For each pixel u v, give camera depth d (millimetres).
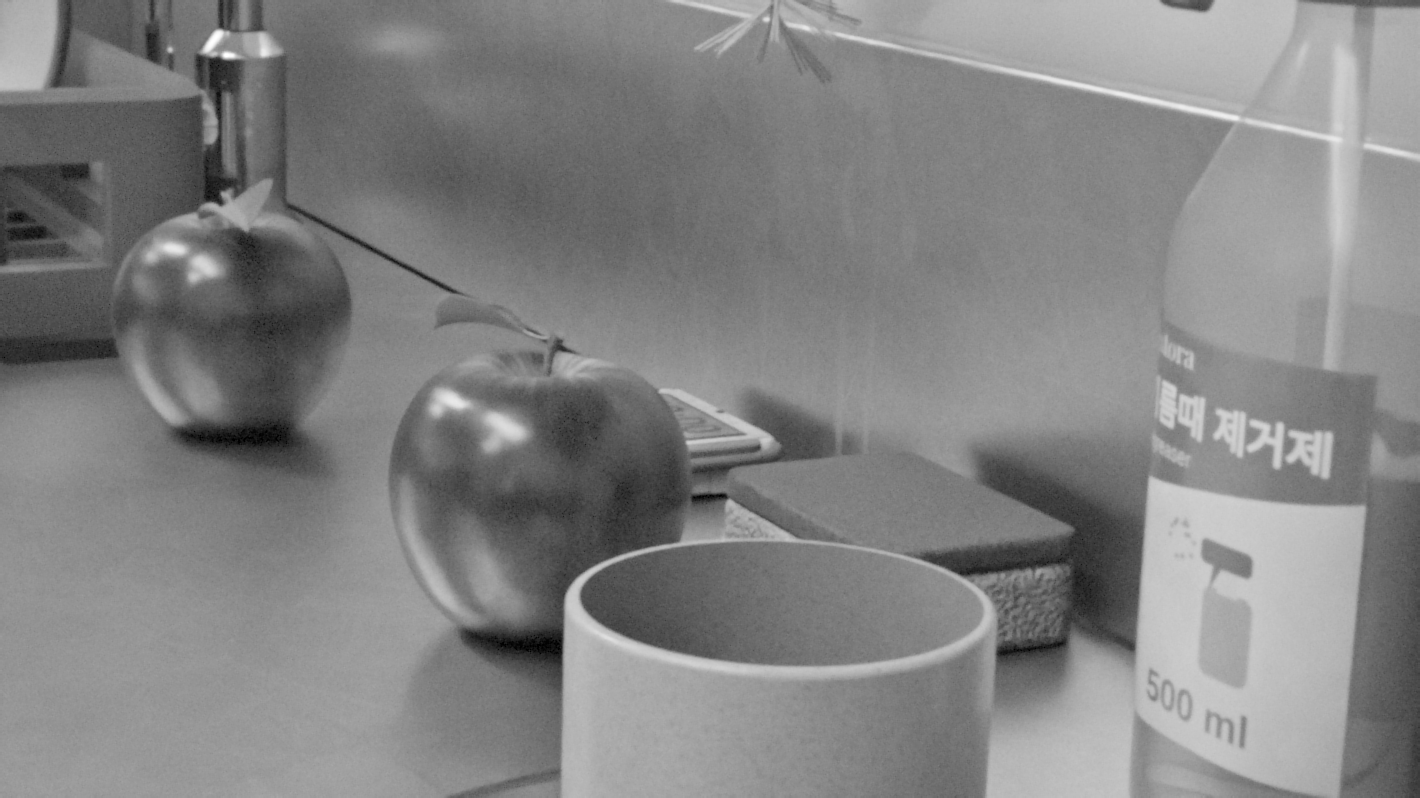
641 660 451
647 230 968
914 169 793
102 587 732
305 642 692
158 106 1028
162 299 865
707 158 919
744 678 444
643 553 507
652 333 971
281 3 1349
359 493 834
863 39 816
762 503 733
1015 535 698
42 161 1012
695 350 939
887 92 804
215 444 888
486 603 676
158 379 875
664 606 514
